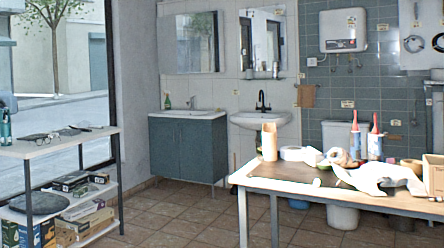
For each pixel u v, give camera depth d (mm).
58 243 2970
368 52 3609
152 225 3606
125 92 4406
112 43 4381
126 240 3330
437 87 3191
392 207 1657
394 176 1865
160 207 4035
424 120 3381
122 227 3430
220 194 4321
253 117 4180
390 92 3522
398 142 3504
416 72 3398
